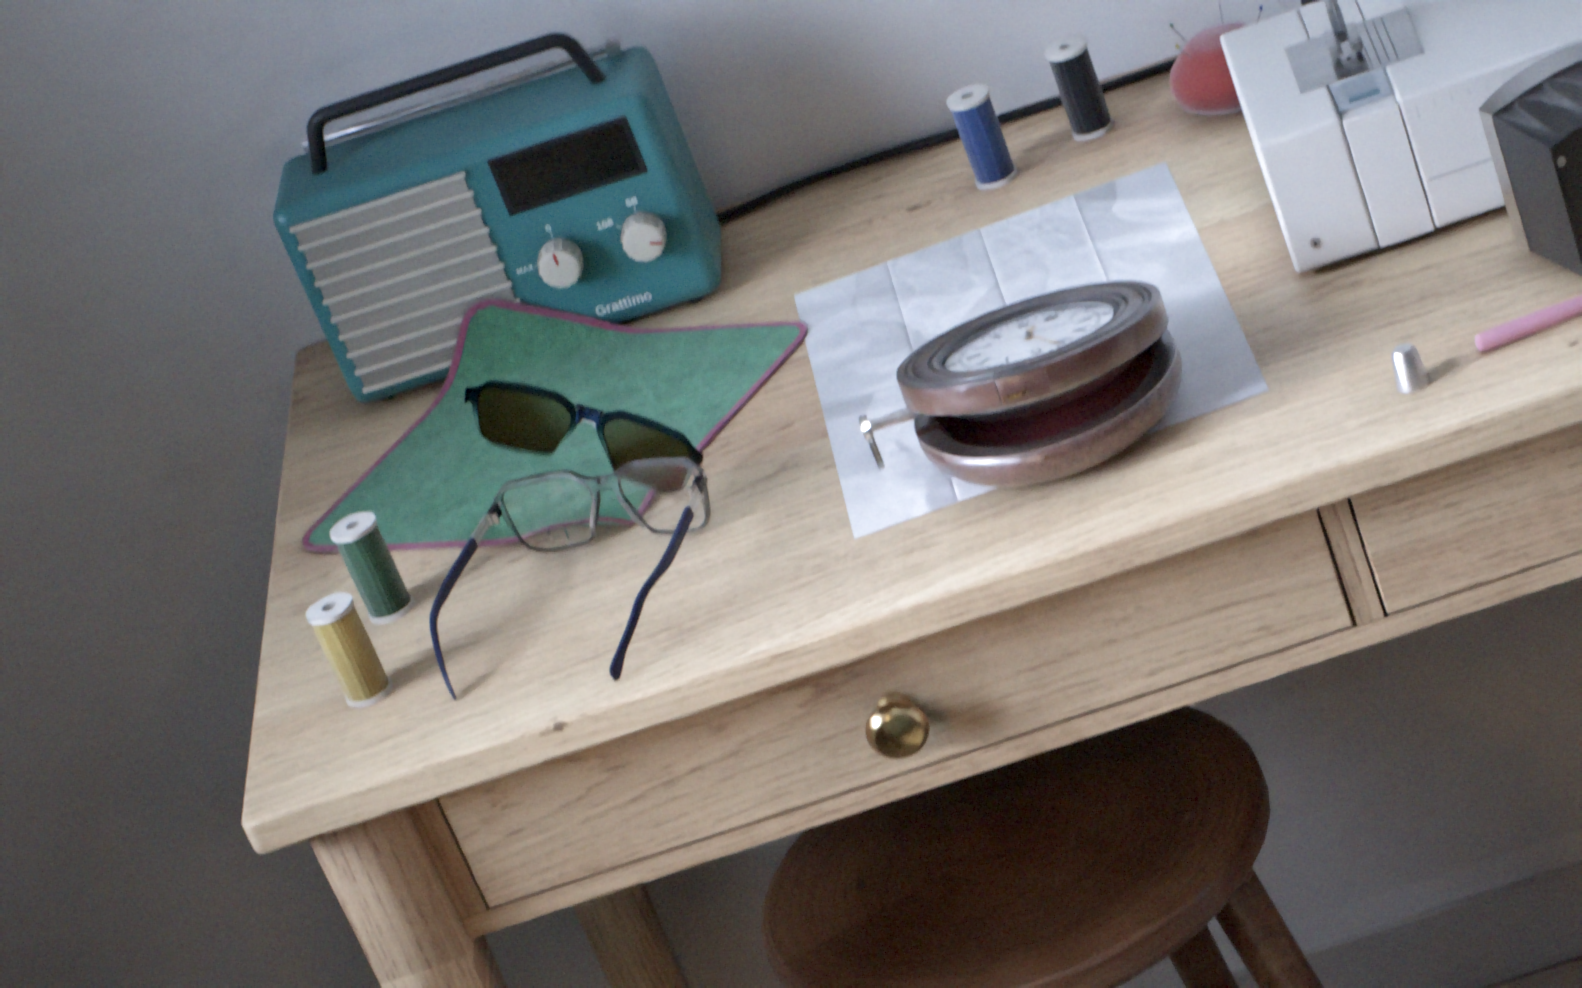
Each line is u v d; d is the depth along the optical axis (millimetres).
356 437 2741
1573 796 3181
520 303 2730
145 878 3082
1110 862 2673
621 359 2712
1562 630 3107
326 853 2423
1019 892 2676
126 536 2943
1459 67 2480
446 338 2741
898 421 2437
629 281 2731
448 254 2711
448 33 2786
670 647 2399
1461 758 3153
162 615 2976
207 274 2852
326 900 3108
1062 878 2674
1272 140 2477
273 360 2889
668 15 2796
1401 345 2380
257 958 3126
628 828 2453
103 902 3088
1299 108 2499
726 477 2544
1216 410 2432
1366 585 2428
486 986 2487
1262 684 3103
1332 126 2475
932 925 2675
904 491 2464
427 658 2473
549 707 2385
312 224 2691
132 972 3120
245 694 3015
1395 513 2404
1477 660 3112
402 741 2403
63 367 2874
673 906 3143
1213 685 2450
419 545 2587
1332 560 2417
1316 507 2355
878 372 2595
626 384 2681
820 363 2629
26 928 3092
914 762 2452
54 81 2773
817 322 2676
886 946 2672
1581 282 2426
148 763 3034
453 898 2466
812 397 2595
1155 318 2407
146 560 2954
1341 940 3218
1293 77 2536
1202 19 2838
